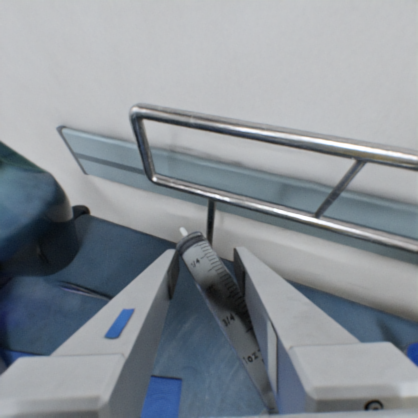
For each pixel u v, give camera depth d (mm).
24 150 631
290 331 57
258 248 596
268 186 376
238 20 231
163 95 332
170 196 512
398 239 267
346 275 546
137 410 56
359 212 350
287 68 249
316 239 475
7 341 275
